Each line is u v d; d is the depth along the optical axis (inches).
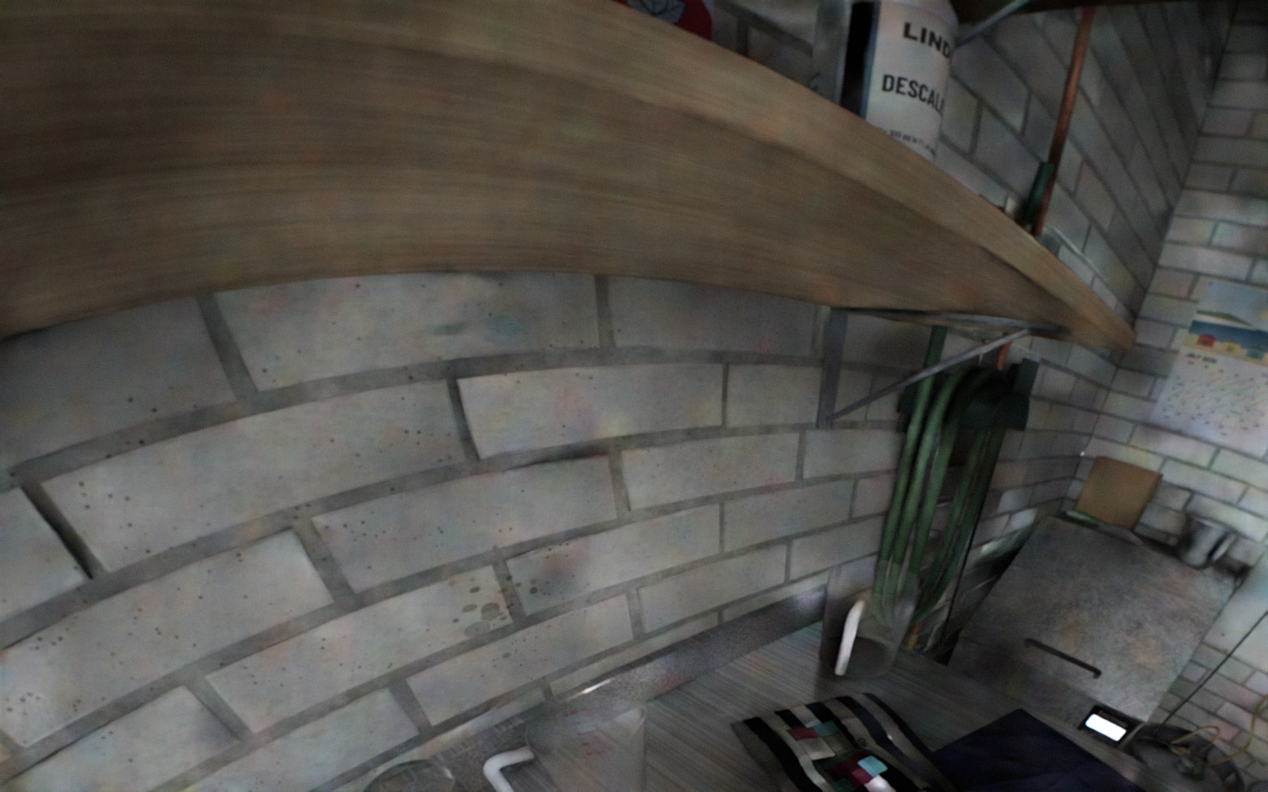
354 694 12.30
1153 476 37.62
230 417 6.10
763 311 12.29
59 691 6.15
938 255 5.72
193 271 3.08
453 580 12.39
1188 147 16.33
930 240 4.99
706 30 3.06
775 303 12.29
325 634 10.58
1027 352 20.77
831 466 20.21
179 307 4.05
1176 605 37.82
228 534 7.52
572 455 12.38
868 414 19.42
